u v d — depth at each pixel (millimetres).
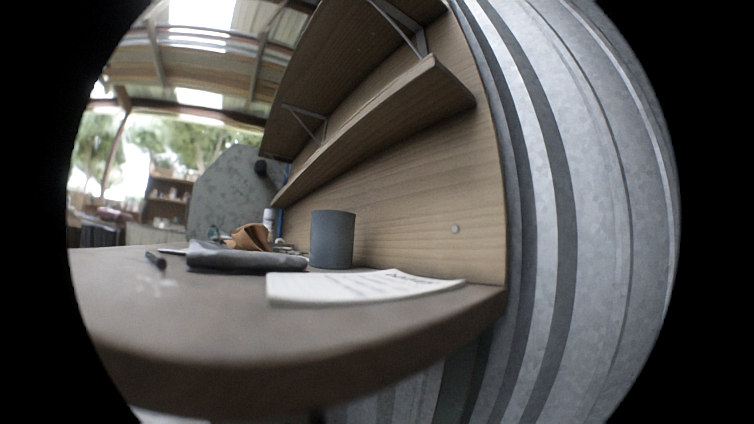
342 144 370
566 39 134
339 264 319
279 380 51
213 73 1304
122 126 1312
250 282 151
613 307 101
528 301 188
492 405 189
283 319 86
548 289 164
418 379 311
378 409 349
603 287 120
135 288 56
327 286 166
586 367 104
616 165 113
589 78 124
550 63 173
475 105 225
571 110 161
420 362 92
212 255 155
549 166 177
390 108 257
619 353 72
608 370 74
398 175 343
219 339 51
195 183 879
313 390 57
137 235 1350
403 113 266
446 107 241
